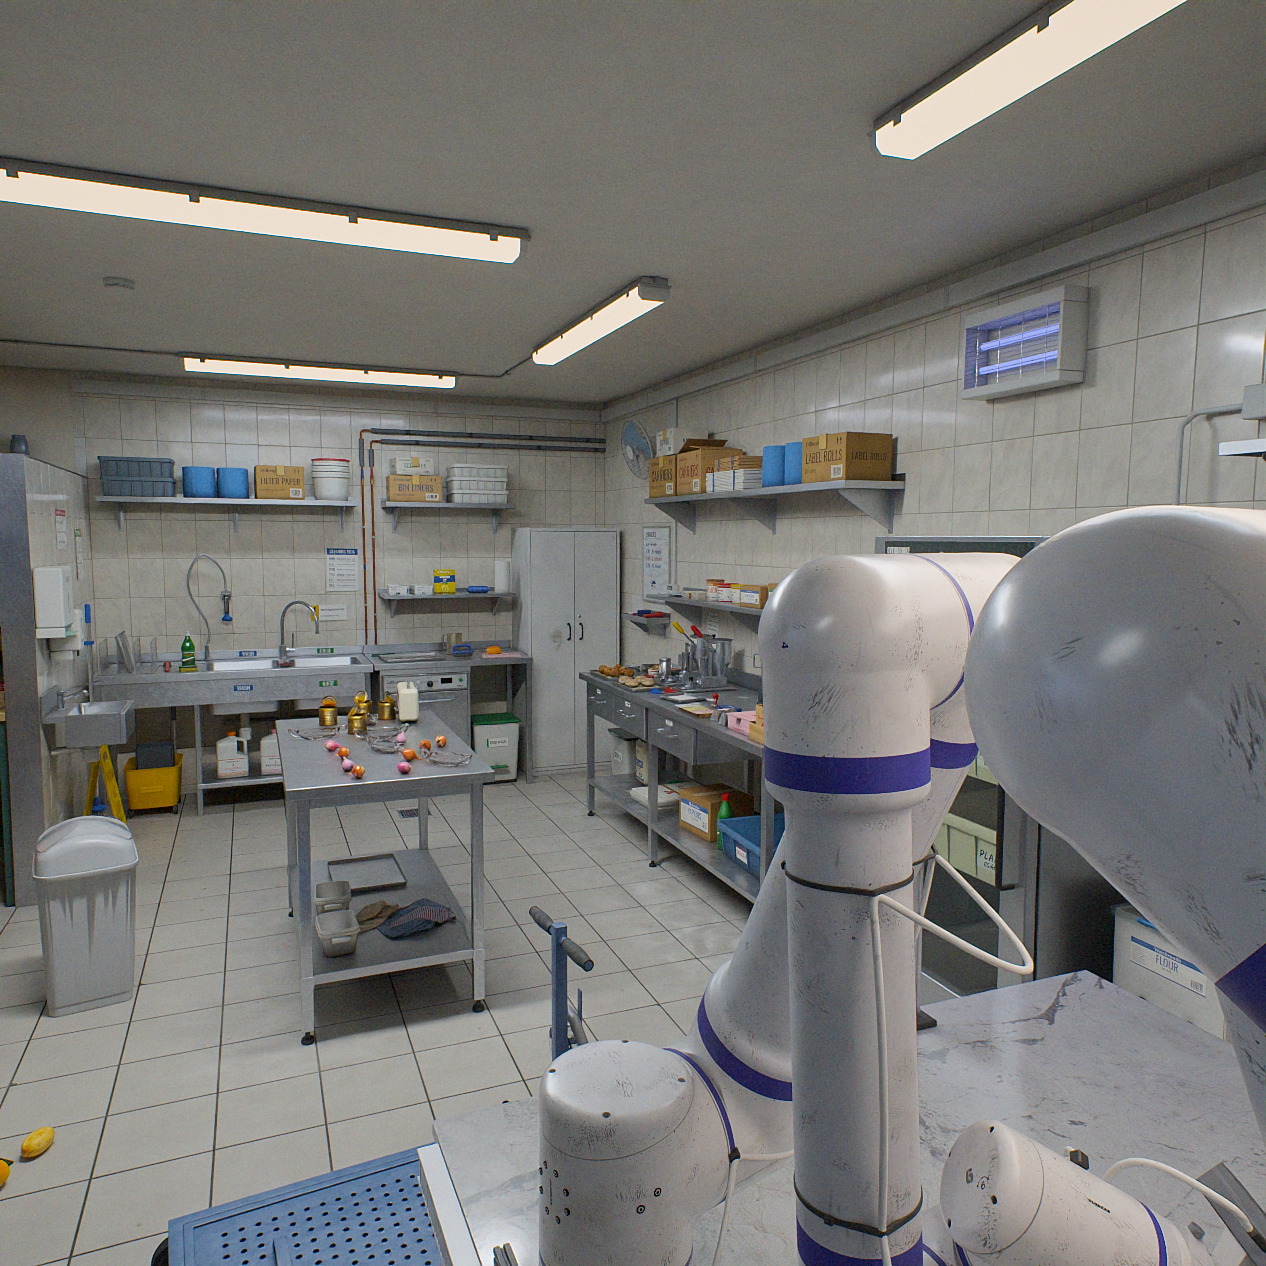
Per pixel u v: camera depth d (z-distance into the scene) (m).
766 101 2.282
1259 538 0.323
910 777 0.714
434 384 5.938
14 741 4.501
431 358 5.539
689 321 4.564
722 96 2.257
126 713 4.738
